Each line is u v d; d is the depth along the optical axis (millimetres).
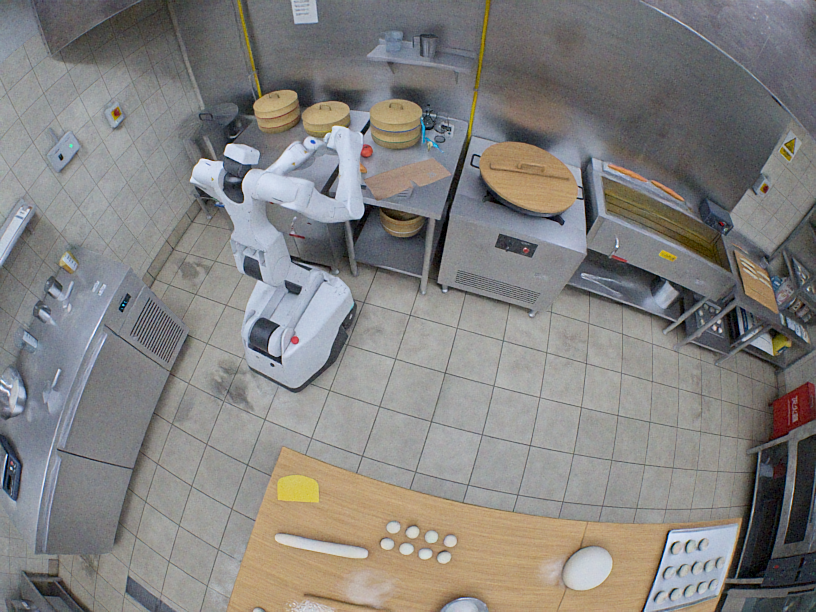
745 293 1349
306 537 954
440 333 2185
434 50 1422
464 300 2291
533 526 953
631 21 926
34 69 707
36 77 754
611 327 2181
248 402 1981
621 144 1575
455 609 807
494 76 1554
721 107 989
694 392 1903
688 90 1053
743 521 1282
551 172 1637
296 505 1007
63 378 1142
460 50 1463
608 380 2003
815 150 607
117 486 1465
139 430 1685
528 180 1620
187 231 2628
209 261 2470
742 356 1995
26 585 662
